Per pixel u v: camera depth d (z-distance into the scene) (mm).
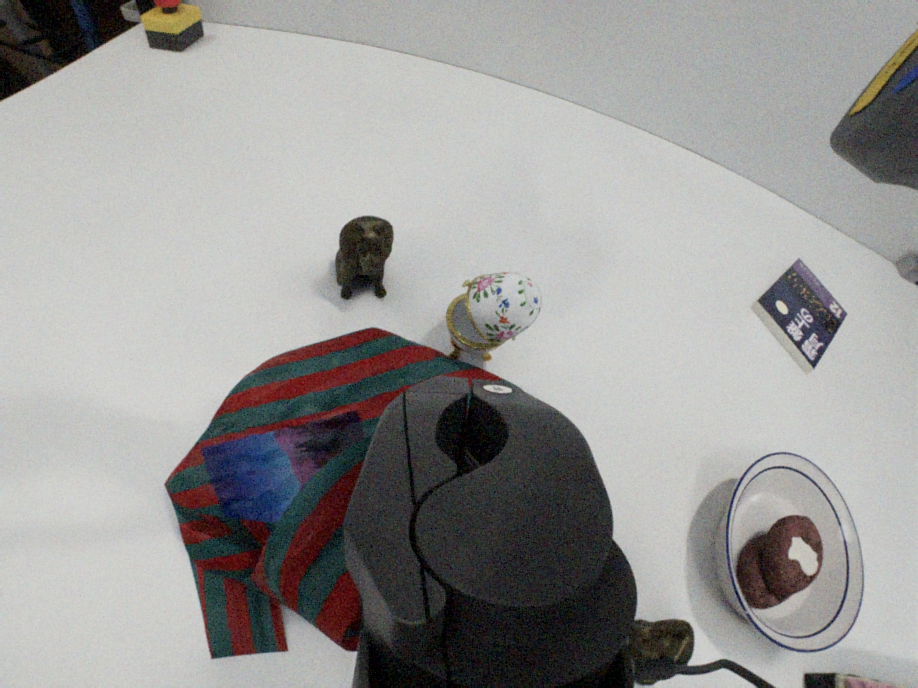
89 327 368
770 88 568
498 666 82
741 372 487
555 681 79
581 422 419
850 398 510
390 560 90
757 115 611
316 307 425
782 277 568
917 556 412
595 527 104
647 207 594
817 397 496
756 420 459
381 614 84
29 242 396
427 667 81
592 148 637
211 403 362
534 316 348
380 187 516
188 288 409
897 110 80
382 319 432
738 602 310
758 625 303
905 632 366
